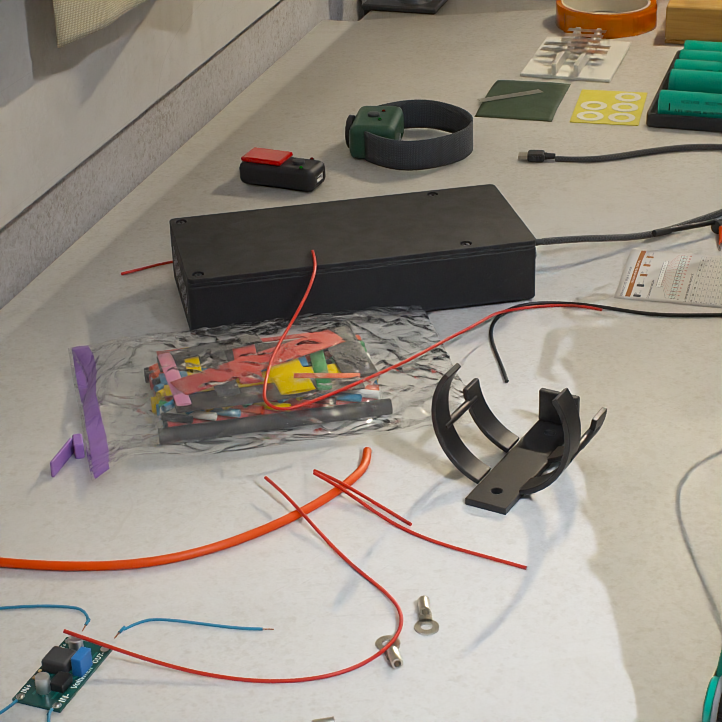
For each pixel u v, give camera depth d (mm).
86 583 813
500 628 773
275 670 751
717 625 770
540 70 1443
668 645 759
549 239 1107
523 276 1055
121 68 1164
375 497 872
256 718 723
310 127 1347
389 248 1041
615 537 834
